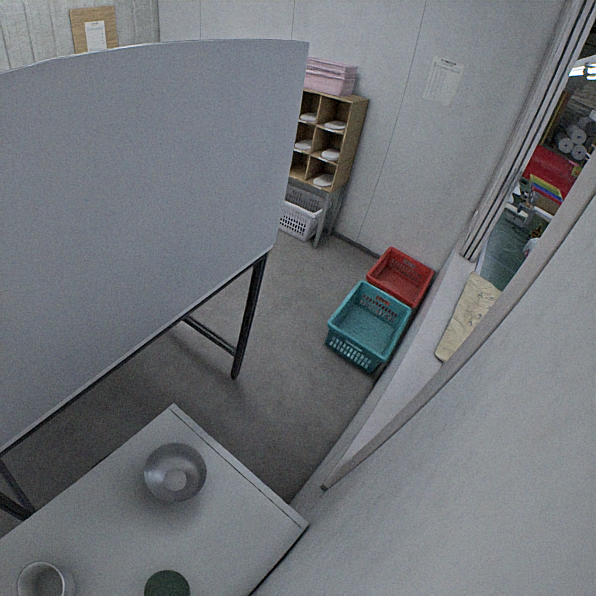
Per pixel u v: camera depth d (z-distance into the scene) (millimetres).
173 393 1902
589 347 115
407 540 213
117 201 622
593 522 63
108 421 1819
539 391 153
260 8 1958
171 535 645
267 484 1536
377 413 904
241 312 2255
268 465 1595
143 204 672
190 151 669
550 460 109
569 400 116
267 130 803
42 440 1767
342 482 676
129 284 788
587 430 91
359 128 2007
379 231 2418
